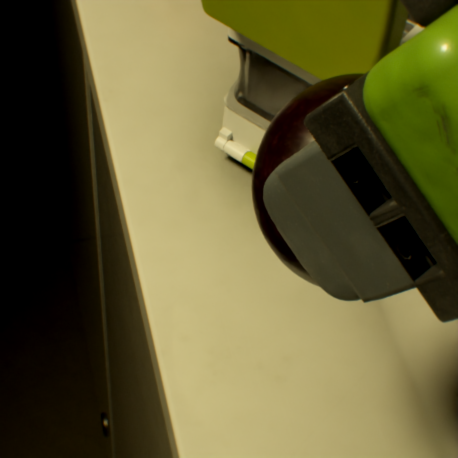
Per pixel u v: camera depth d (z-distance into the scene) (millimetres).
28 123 1739
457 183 256
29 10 1542
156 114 553
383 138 271
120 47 577
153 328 489
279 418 467
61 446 1454
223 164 538
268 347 485
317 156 307
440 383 478
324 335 489
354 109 271
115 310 937
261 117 515
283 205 337
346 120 274
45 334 1541
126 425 1004
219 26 586
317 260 339
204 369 479
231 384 475
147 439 833
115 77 566
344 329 491
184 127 550
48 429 1466
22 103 1760
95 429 1467
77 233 1275
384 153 271
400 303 499
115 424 1138
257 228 518
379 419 468
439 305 286
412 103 253
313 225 327
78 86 957
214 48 578
